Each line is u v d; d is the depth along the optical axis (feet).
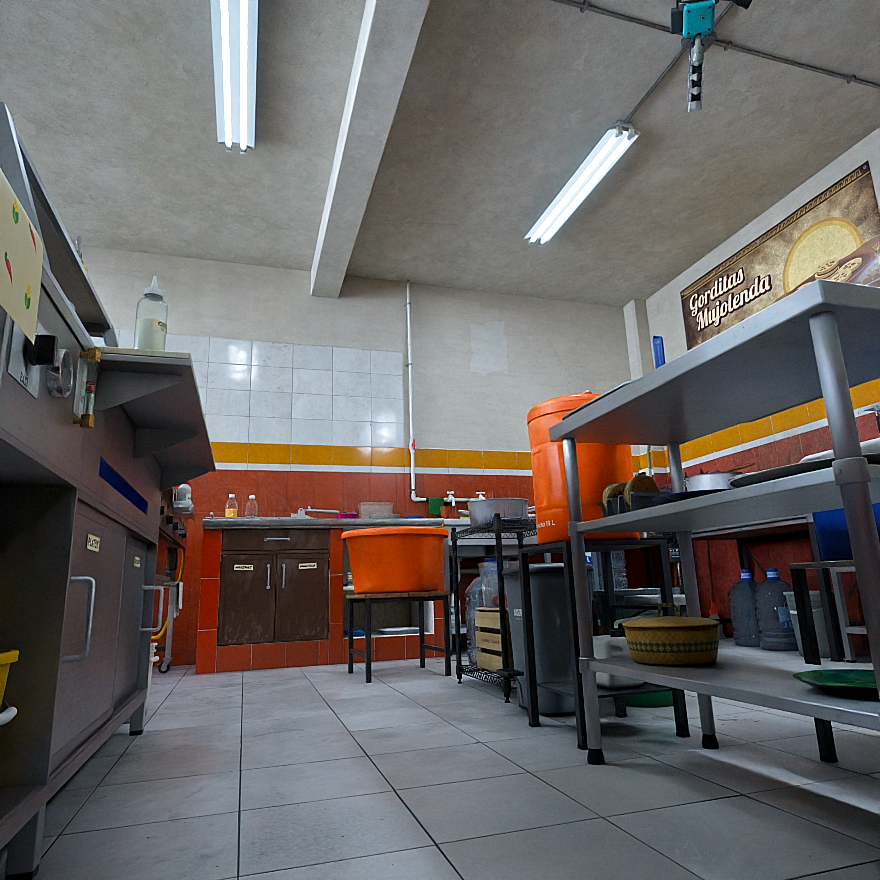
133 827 3.991
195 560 14.277
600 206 14.397
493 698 8.174
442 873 3.183
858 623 11.967
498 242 15.740
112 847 3.678
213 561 12.519
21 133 11.516
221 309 15.848
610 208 14.488
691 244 16.168
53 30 9.473
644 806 4.028
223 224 14.553
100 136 11.663
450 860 3.333
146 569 7.210
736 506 3.961
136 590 6.671
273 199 13.703
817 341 3.144
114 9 9.173
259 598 12.636
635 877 3.061
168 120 11.335
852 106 11.608
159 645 13.664
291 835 3.760
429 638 13.432
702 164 13.073
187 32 9.589
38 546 3.673
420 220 14.682
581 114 11.558
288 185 13.254
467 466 16.811
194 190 13.304
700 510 4.113
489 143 12.224
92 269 15.137
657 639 4.677
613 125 11.866
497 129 11.858
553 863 3.249
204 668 12.024
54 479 3.522
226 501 14.775
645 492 4.913
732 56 10.399
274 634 13.208
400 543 10.571
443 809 4.108
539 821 3.835
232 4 9.009
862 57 10.516
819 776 4.499
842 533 5.006
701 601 16.386
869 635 2.831
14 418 2.752
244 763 5.425
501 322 18.219
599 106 11.381
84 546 4.140
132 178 12.854
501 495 16.907
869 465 3.028
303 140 11.958
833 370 3.071
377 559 10.571
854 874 3.009
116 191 13.242
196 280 15.833
